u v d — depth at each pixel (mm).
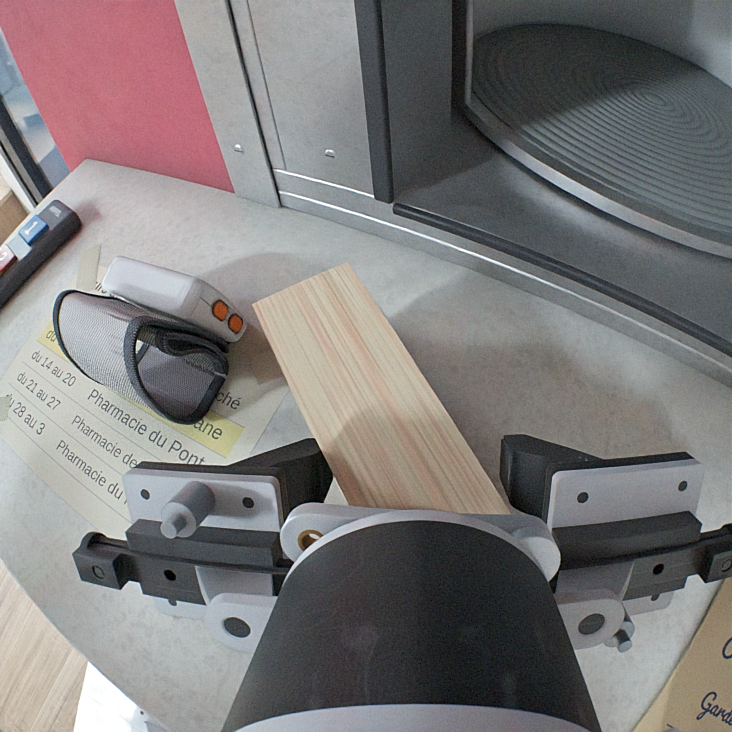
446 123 297
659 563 96
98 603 207
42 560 218
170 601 121
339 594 63
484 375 258
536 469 152
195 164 341
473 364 261
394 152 249
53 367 284
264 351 275
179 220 341
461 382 257
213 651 195
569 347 262
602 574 94
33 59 302
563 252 250
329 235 317
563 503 106
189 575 107
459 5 252
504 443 174
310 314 198
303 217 328
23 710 868
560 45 368
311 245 314
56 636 1006
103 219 356
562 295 266
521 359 261
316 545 85
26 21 257
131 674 187
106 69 282
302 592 70
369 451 168
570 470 108
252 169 310
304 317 198
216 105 269
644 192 253
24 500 237
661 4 343
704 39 340
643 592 100
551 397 248
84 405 267
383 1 170
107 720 532
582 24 408
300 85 232
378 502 158
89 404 267
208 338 246
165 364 274
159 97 289
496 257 271
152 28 231
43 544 223
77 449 252
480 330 272
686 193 252
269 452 167
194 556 108
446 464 163
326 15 185
